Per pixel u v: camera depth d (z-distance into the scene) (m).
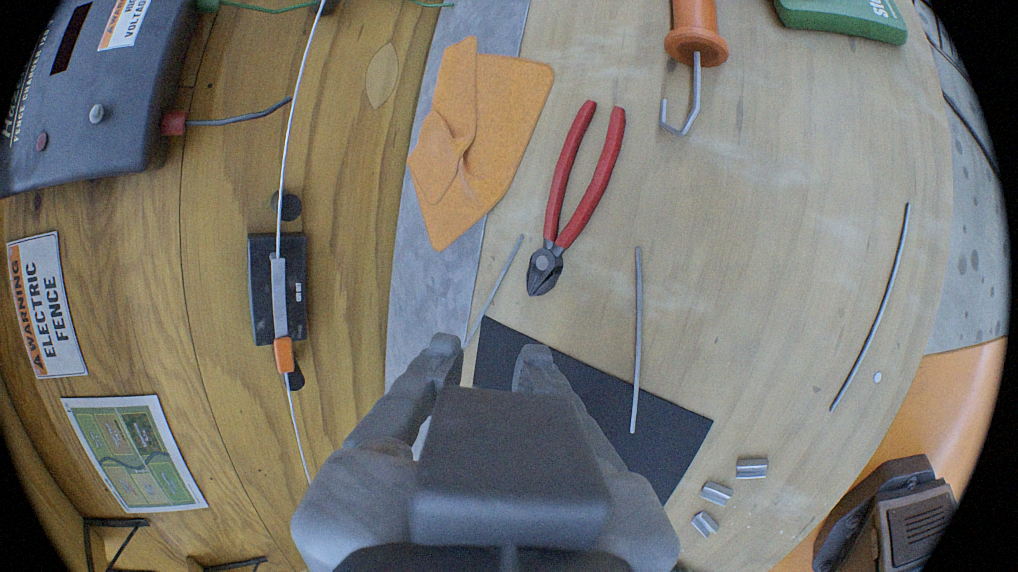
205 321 0.310
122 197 0.183
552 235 0.272
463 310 0.373
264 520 0.427
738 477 0.160
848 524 0.123
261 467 0.412
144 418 0.239
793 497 0.128
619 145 0.223
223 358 0.339
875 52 0.056
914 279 0.072
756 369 0.166
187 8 0.117
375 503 0.053
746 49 0.141
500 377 0.338
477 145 0.336
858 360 0.107
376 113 0.397
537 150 0.286
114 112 0.104
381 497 0.055
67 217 0.116
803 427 0.135
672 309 0.212
